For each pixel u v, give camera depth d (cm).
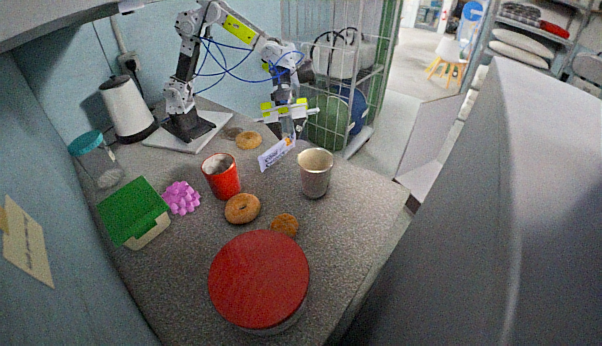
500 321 7.7
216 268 32.8
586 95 34.1
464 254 16.8
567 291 7.6
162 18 83.5
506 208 13.0
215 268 32.8
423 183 153.9
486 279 11.1
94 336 16.9
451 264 18.7
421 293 22.9
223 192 51.9
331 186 58.1
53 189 33.5
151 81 93.1
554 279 8.2
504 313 7.8
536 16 146.4
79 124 73.8
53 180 36.2
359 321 71.2
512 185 13.6
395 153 214.3
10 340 7.2
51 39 52.8
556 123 21.1
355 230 48.3
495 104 28.7
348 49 134.7
